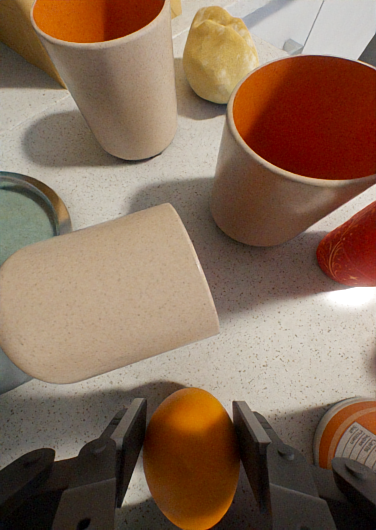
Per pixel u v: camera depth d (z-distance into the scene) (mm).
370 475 54
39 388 126
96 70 101
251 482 72
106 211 159
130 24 131
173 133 161
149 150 157
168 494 71
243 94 90
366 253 98
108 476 52
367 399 115
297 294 136
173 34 215
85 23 127
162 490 72
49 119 188
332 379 121
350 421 103
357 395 118
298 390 120
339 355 125
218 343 129
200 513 68
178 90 192
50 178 170
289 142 128
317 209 84
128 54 98
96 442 64
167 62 115
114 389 124
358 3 392
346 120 100
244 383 122
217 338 130
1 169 174
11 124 188
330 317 131
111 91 111
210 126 178
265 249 145
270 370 124
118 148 153
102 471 54
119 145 149
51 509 52
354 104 93
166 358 128
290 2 293
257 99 99
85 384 126
